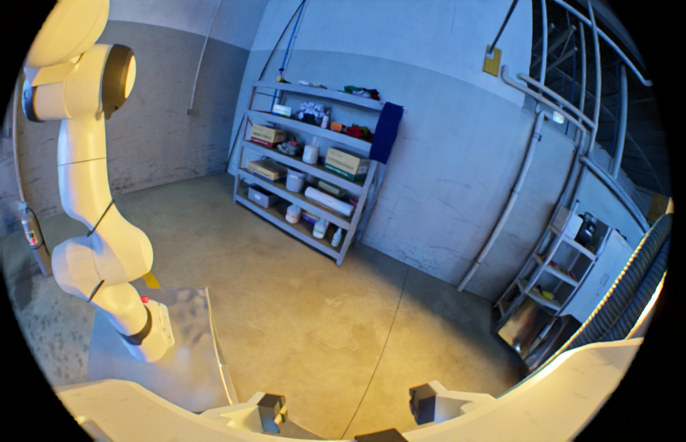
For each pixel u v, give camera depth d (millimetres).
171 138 2532
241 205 2909
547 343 873
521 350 1183
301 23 2486
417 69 2045
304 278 1980
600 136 3320
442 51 1839
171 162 2698
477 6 1390
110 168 1715
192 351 390
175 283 1352
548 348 795
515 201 1864
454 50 1768
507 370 1105
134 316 260
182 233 1931
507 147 1791
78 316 506
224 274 1681
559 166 1468
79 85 85
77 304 567
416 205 2464
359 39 2225
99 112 152
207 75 2580
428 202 2387
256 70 3053
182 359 352
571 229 1229
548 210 1643
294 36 2595
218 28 2229
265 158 3173
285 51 2728
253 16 2597
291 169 2558
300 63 2677
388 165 2510
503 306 1863
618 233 773
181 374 311
